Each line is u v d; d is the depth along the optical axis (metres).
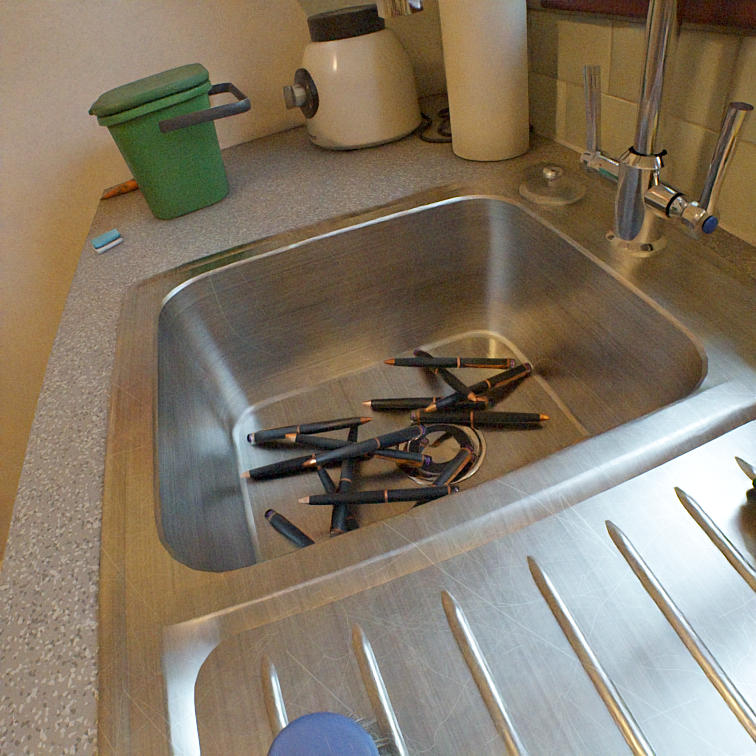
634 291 0.372
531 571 0.239
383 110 0.645
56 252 0.837
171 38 0.687
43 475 0.333
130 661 0.228
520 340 0.582
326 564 0.254
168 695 0.215
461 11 0.479
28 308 0.881
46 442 0.358
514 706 0.197
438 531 0.257
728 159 0.292
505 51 0.500
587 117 0.404
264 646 0.233
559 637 0.214
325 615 0.241
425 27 0.785
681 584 0.219
